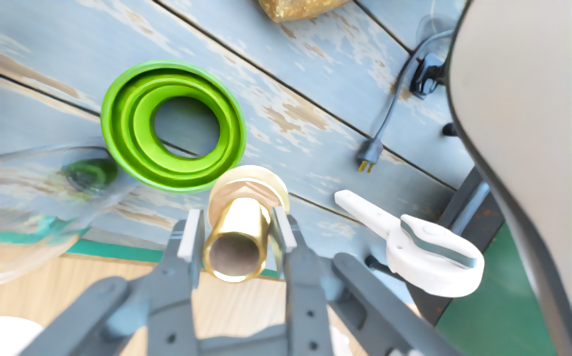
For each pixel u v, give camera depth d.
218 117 0.246
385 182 0.380
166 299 0.076
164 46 0.238
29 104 0.221
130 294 0.081
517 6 0.058
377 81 0.323
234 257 0.134
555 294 0.074
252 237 0.111
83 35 0.218
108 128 0.190
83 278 0.411
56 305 0.410
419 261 0.192
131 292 0.082
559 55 0.052
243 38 0.257
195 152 0.276
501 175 0.079
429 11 0.317
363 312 0.101
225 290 0.508
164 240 0.296
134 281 0.086
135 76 0.199
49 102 0.225
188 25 0.240
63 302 0.412
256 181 0.157
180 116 0.260
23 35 0.207
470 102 0.077
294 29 0.271
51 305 0.408
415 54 0.321
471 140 0.087
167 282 0.081
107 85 0.233
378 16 0.297
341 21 0.285
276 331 0.072
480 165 0.085
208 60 0.253
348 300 0.105
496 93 0.067
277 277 0.559
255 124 0.288
